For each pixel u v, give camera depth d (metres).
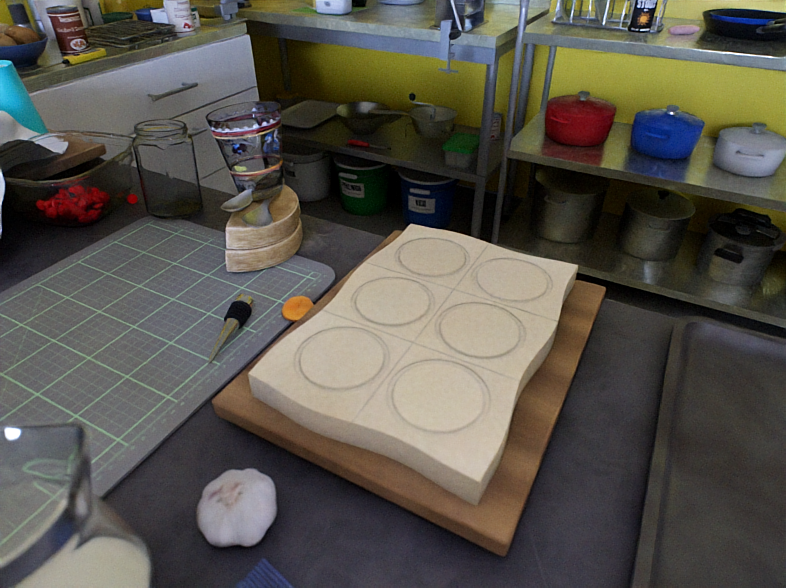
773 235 1.810
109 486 0.382
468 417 0.367
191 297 0.561
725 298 1.836
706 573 0.333
